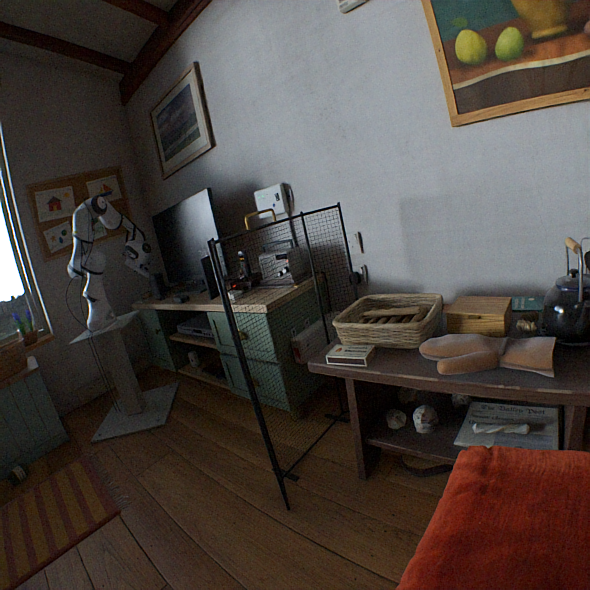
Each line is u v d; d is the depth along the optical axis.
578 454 0.350
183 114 1.809
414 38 0.928
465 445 0.789
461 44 0.830
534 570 0.232
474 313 0.799
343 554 0.758
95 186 2.142
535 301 0.892
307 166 1.396
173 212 1.890
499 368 0.648
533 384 0.559
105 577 0.772
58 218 1.947
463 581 0.265
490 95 0.836
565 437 0.627
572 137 0.736
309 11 1.118
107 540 0.917
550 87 0.714
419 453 0.845
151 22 1.656
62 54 1.653
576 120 0.712
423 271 1.211
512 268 0.985
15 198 1.720
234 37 1.396
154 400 1.887
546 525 0.269
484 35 0.775
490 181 0.947
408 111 1.041
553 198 0.831
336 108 1.213
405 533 0.765
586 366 0.539
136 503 1.086
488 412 0.858
